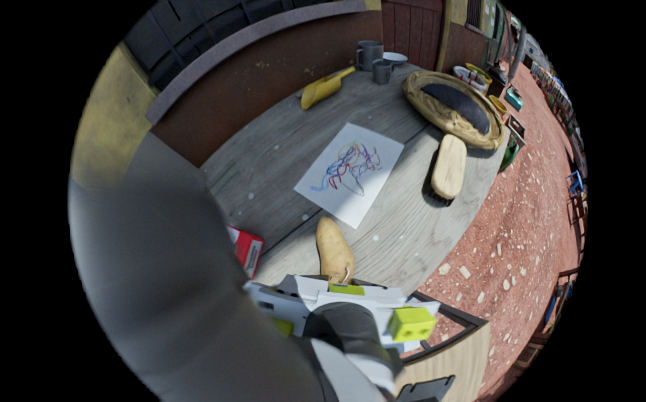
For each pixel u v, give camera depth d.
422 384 0.120
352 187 0.293
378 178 0.289
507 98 1.085
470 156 0.266
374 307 0.097
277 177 0.335
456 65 0.912
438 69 0.894
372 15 0.337
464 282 0.685
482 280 0.647
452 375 0.108
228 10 0.162
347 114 0.370
